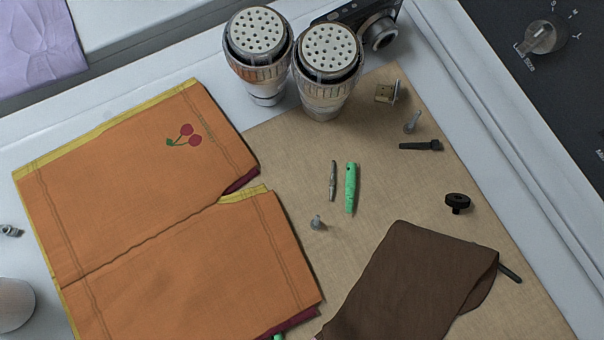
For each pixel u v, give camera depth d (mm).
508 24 419
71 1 476
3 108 475
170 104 408
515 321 360
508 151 434
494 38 437
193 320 351
